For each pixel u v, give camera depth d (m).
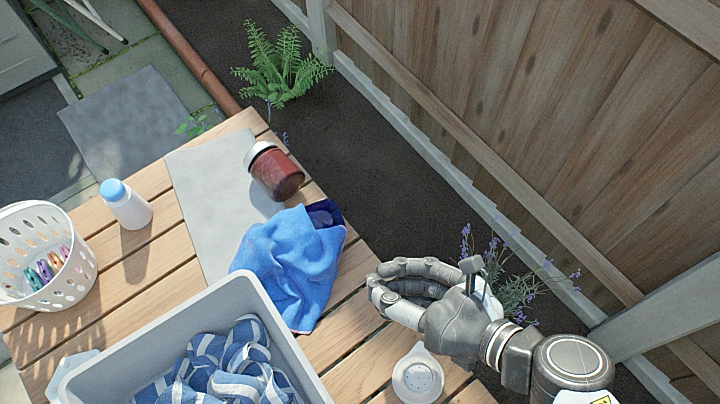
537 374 0.541
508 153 1.352
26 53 1.880
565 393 0.506
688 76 0.815
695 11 0.725
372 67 1.720
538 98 1.136
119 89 1.989
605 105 0.978
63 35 2.141
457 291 0.638
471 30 1.191
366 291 0.874
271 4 2.082
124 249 0.918
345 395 0.799
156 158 1.847
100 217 0.948
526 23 1.040
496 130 1.326
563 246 1.377
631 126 0.963
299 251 0.830
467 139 1.433
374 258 0.901
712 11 0.714
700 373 1.151
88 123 1.921
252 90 1.887
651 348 1.227
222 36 2.007
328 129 1.802
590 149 1.083
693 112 0.836
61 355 0.836
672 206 0.985
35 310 0.871
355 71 1.826
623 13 0.843
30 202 0.767
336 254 0.844
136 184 0.978
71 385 0.697
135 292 0.882
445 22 1.257
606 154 1.057
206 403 0.750
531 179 1.331
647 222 1.065
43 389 0.812
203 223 0.936
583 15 0.915
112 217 0.947
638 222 1.100
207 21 2.039
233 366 0.777
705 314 1.000
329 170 1.721
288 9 1.987
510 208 1.502
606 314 1.411
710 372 1.140
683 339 1.165
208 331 0.811
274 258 0.851
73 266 0.804
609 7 0.855
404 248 1.582
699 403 1.284
